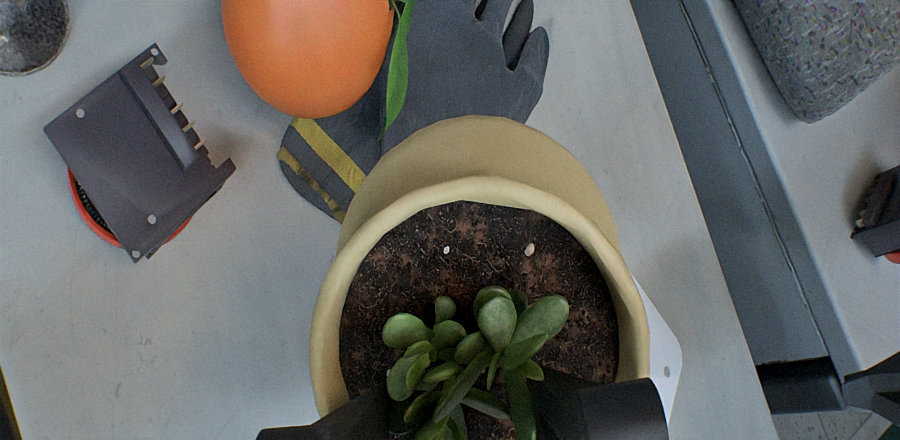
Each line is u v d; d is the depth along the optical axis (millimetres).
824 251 633
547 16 558
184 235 421
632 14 595
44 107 403
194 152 387
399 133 473
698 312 567
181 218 385
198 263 422
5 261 382
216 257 426
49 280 389
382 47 411
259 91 406
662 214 570
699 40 651
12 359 376
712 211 705
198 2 449
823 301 636
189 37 443
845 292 635
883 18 568
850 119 679
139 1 434
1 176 388
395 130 473
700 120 681
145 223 375
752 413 572
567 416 196
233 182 438
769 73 645
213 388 413
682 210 579
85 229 400
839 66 582
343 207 456
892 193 639
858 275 646
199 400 409
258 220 440
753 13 611
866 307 642
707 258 581
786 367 719
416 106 482
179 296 414
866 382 409
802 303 657
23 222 389
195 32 445
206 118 438
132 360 398
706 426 551
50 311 387
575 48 564
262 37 382
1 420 1088
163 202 382
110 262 403
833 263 635
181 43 440
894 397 402
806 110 611
